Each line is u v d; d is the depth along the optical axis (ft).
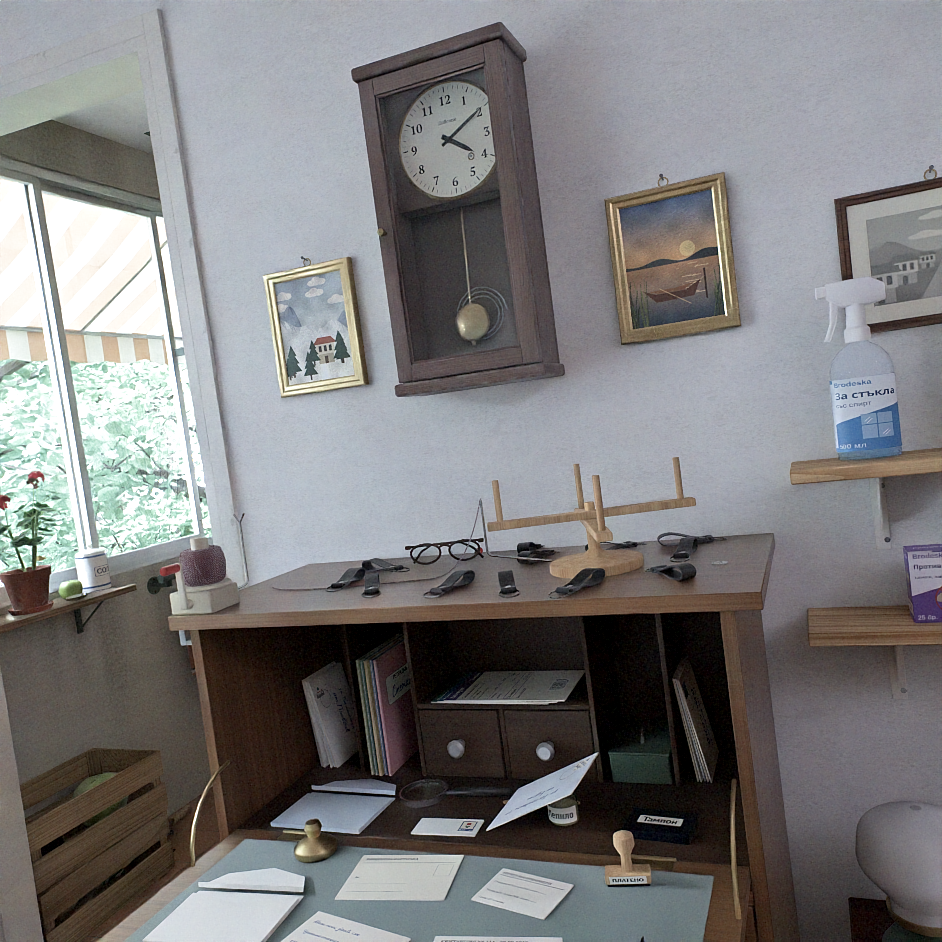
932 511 4.272
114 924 8.314
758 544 4.222
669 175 4.564
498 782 4.556
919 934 3.968
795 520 4.512
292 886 3.693
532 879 3.563
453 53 4.516
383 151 4.735
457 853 3.870
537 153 4.813
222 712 4.422
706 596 3.341
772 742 4.354
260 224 5.526
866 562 4.407
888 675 4.426
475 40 4.447
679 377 4.653
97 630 9.869
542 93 4.768
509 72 4.514
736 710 3.365
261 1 5.353
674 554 4.104
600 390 4.821
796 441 4.469
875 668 4.445
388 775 4.840
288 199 5.431
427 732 4.729
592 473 4.888
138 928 3.616
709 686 4.679
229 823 4.392
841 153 4.255
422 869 3.758
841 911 4.639
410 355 4.803
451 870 3.718
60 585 9.195
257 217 5.529
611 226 4.650
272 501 5.718
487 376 4.613
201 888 3.867
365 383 5.320
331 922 3.447
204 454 5.835
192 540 4.372
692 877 3.439
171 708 10.830
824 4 4.217
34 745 8.975
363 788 4.660
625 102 4.609
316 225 5.377
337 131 5.255
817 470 3.985
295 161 5.384
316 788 4.722
